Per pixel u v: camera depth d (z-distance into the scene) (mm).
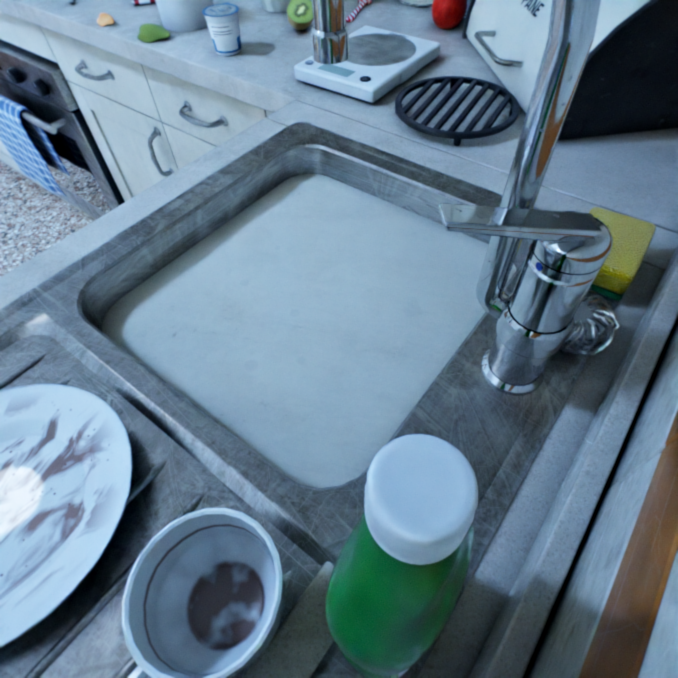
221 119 911
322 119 691
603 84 579
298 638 290
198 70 834
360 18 939
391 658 162
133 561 323
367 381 452
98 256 513
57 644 293
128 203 577
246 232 597
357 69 733
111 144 1324
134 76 1012
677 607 144
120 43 927
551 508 326
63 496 346
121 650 292
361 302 516
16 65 1292
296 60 823
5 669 288
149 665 232
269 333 493
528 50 661
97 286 500
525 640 244
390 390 445
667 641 139
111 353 429
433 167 604
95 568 322
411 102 678
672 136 632
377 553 142
